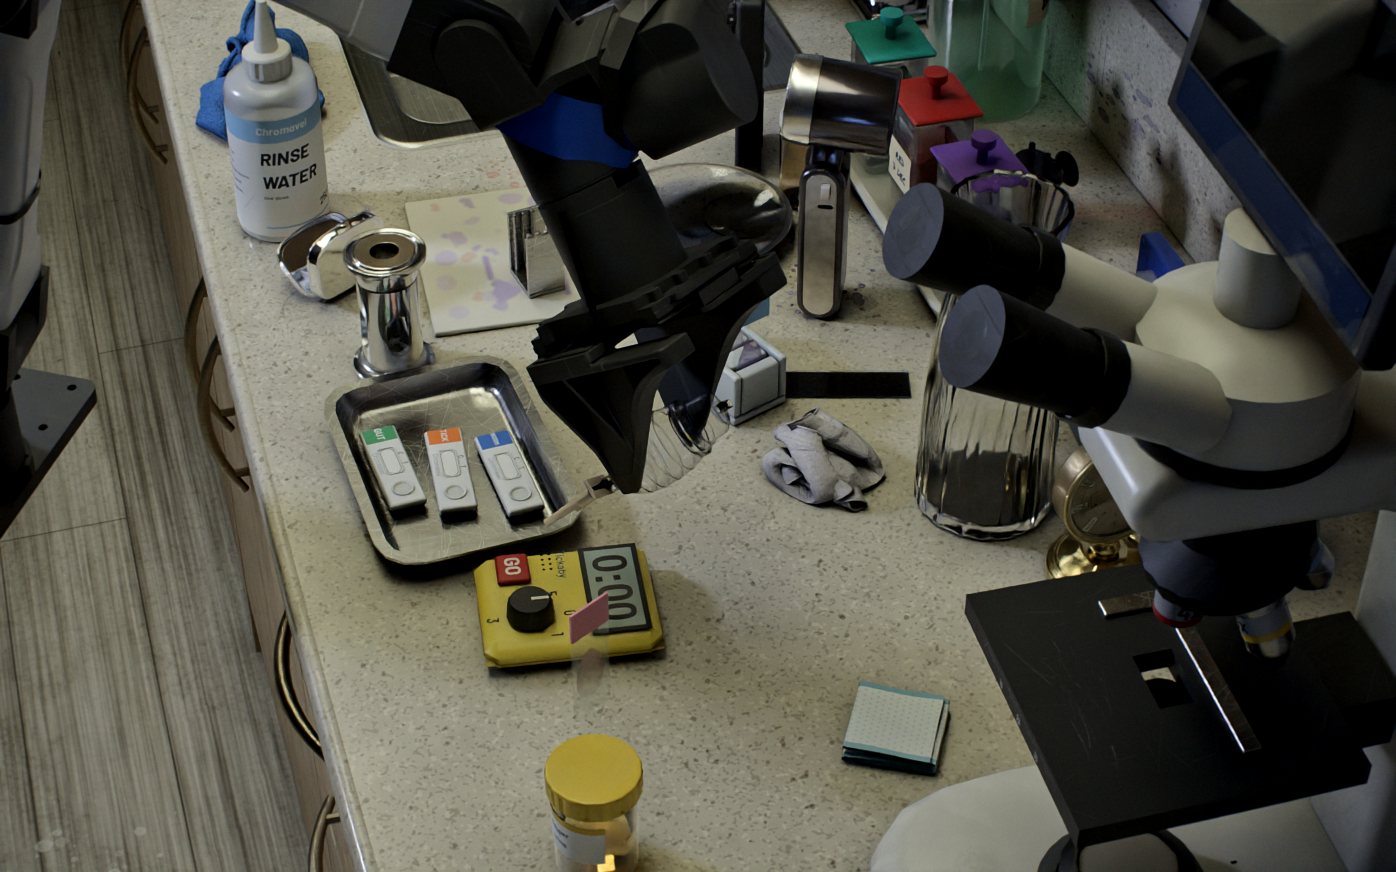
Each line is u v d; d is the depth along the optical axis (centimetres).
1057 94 175.3
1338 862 109.8
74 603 266.1
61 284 313.2
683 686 128.7
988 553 136.9
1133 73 162.3
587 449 143.9
